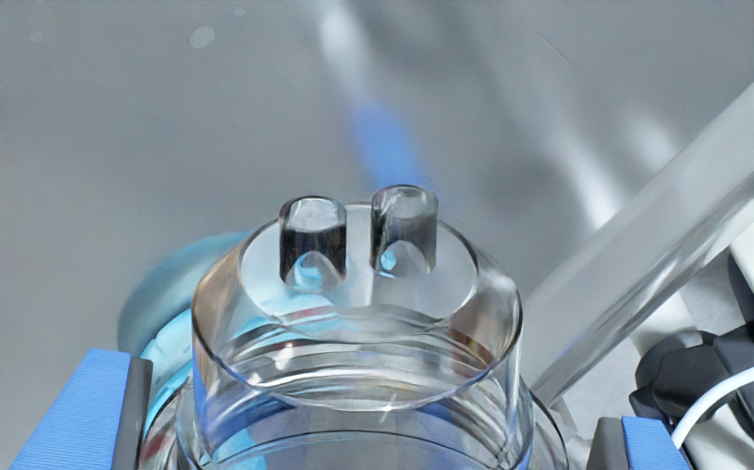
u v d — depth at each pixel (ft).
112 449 0.510
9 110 1.390
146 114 1.425
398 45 1.443
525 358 1.681
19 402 1.588
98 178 1.453
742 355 2.449
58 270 1.504
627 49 1.504
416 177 1.536
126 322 1.559
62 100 1.397
